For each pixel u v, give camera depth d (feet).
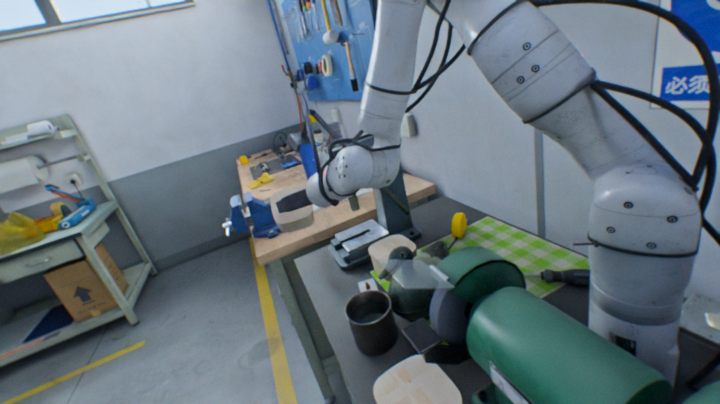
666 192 1.056
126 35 8.081
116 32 7.994
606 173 1.325
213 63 8.940
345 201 4.295
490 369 1.278
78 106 8.092
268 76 9.550
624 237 1.171
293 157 7.659
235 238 10.428
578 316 1.897
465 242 2.862
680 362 1.533
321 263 3.139
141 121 8.667
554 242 2.566
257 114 9.711
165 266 9.849
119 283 7.947
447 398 1.455
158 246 9.637
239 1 8.789
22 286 8.633
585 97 1.174
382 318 1.902
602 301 1.361
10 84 7.526
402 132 4.330
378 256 2.643
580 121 1.229
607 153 1.290
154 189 9.204
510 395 1.202
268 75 9.543
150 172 9.057
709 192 1.121
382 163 1.632
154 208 9.331
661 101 1.047
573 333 1.123
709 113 1.030
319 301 2.614
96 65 8.016
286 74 9.103
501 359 1.214
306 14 5.816
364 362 1.971
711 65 0.996
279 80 9.693
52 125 7.919
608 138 1.253
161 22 8.275
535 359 1.111
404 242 2.741
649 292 1.203
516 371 1.153
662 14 1.041
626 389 0.925
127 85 8.351
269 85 9.625
